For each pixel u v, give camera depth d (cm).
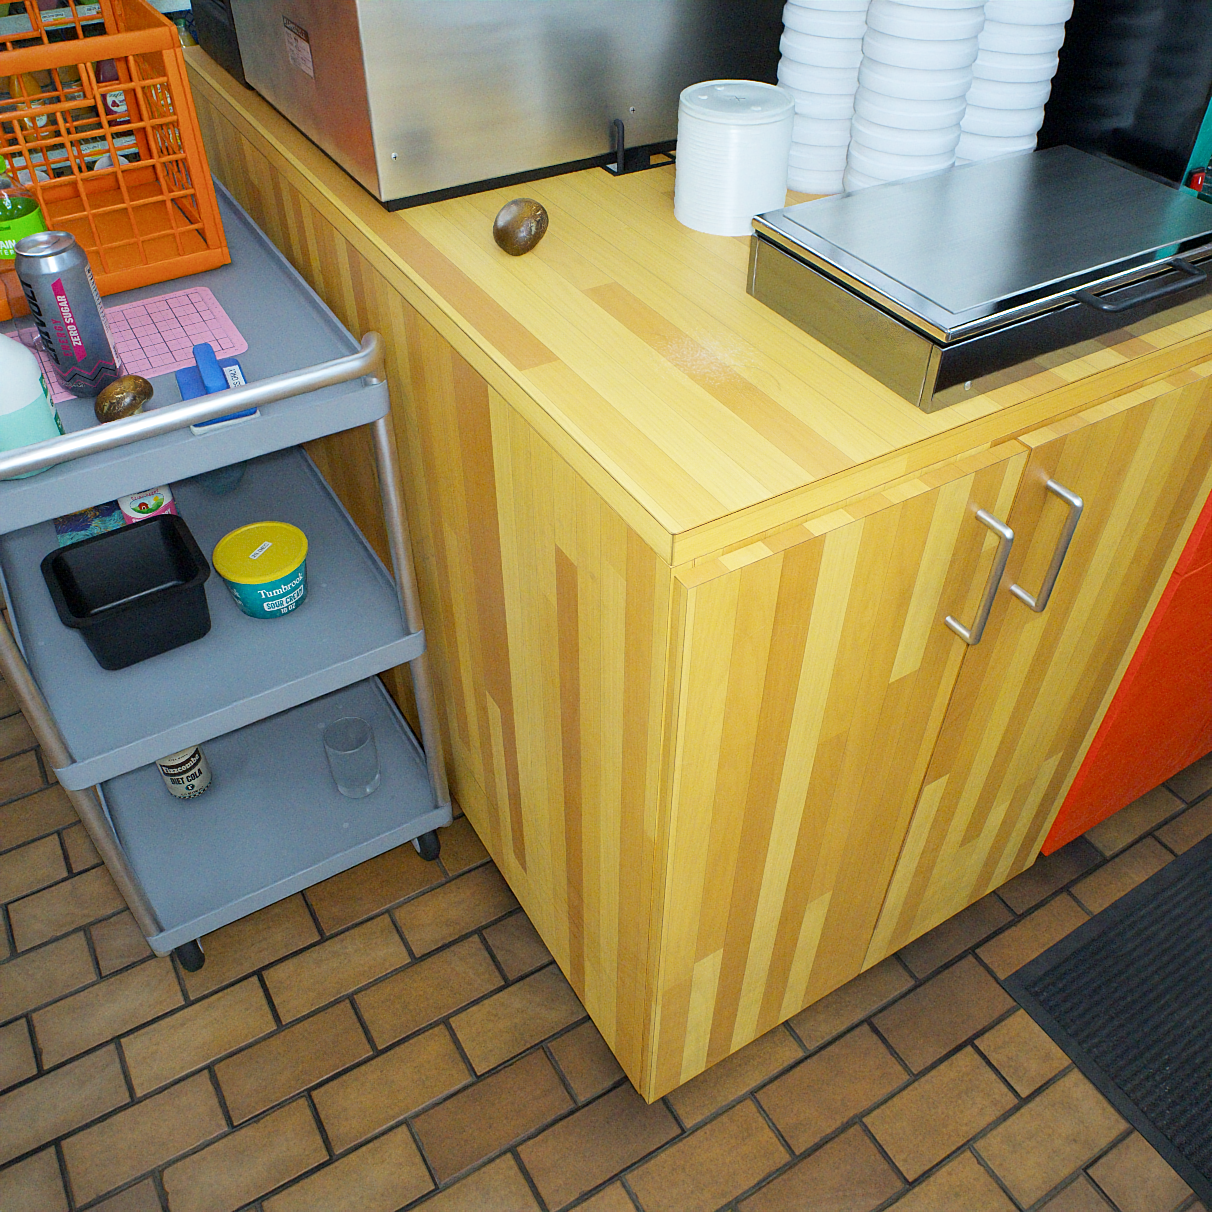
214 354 108.3
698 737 85.6
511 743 126.0
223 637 134.2
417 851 168.1
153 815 156.5
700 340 91.5
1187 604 126.8
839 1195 133.0
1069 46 108.5
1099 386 90.0
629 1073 132.7
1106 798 156.7
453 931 159.9
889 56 98.0
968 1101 141.7
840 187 115.2
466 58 104.4
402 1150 136.6
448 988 153.2
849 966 139.7
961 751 116.3
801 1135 138.4
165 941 140.7
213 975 154.2
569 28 108.0
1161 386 93.8
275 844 153.0
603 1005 131.9
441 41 102.1
